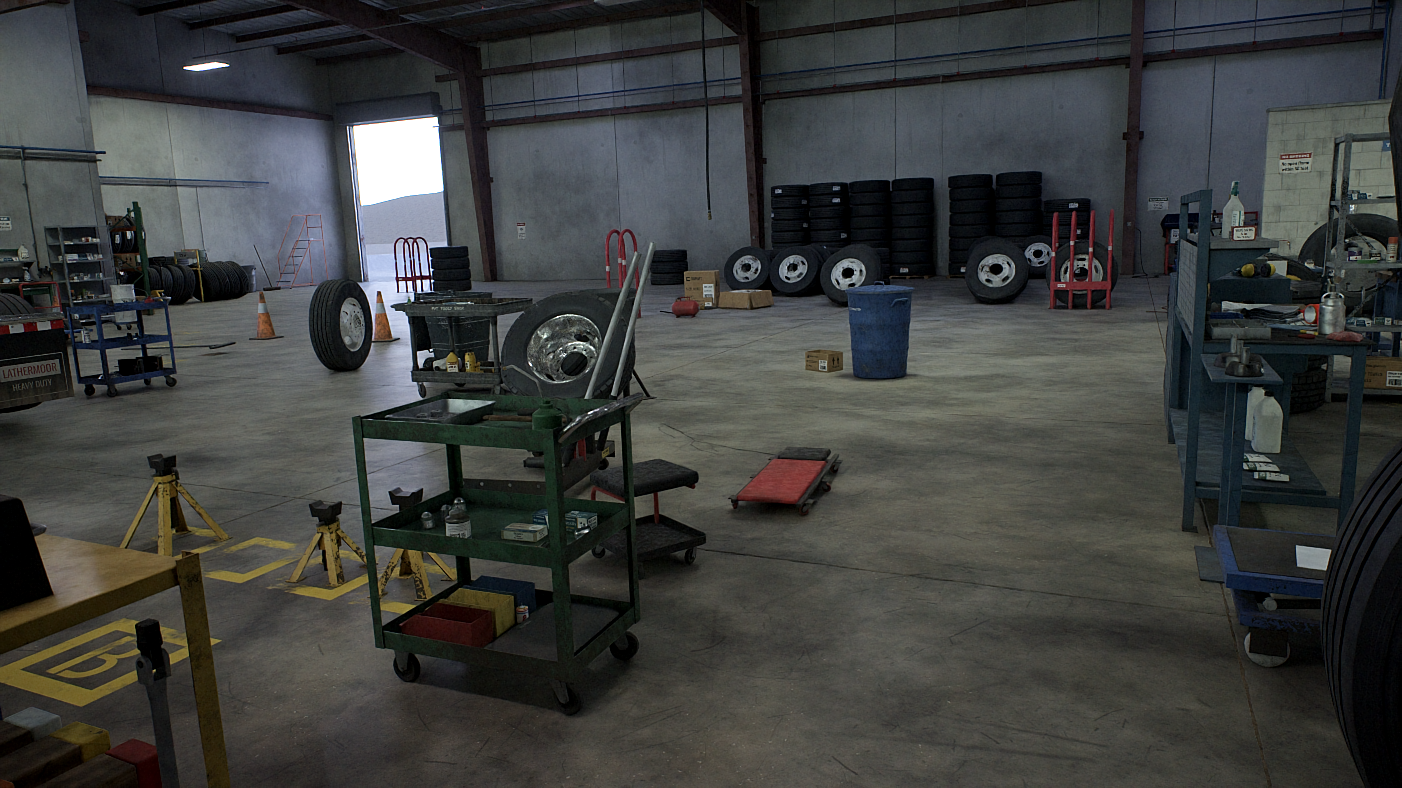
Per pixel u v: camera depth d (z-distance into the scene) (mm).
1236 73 19771
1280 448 4582
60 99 17182
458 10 24992
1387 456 1403
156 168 25207
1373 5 18238
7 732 1564
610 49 25950
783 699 2766
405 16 25447
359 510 4863
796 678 2891
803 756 2466
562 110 26939
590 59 26057
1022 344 10218
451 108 28597
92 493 5402
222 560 4169
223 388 9188
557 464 2545
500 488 4716
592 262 27390
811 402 7348
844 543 4091
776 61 23988
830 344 10817
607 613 3029
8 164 16431
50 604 1255
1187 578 3561
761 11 23930
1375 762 1281
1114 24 20583
